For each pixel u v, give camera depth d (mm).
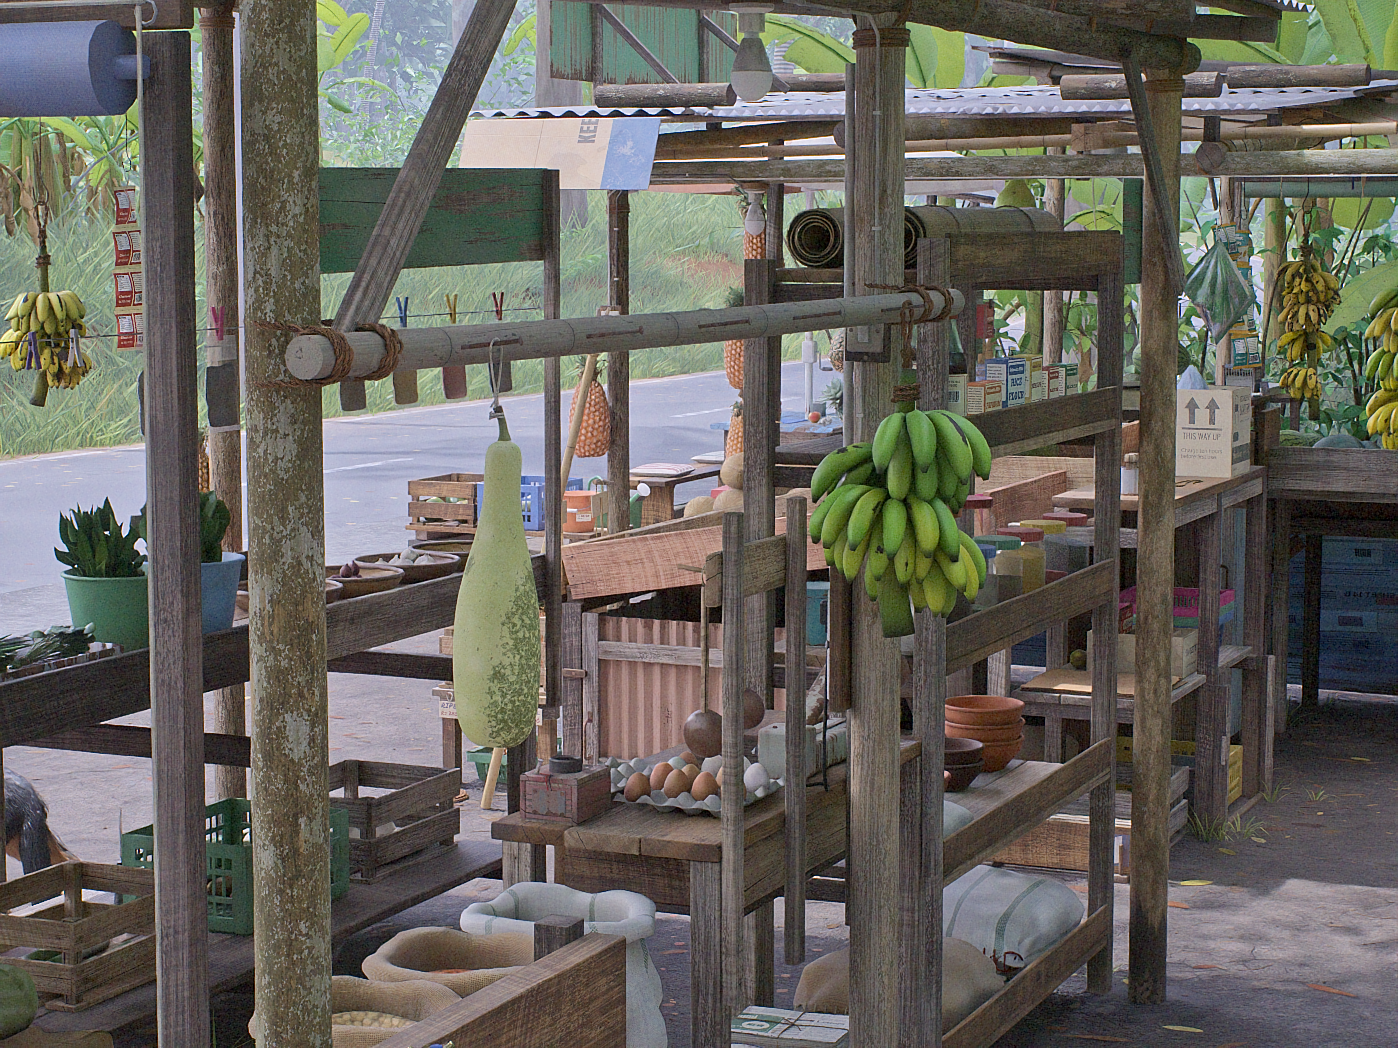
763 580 4276
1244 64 11088
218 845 5934
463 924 4046
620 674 7962
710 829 4264
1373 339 15838
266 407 2802
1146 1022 6008
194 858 2785
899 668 4461
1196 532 8398
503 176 6422
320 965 2878
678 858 4190
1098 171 7716
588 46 9060
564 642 7990
